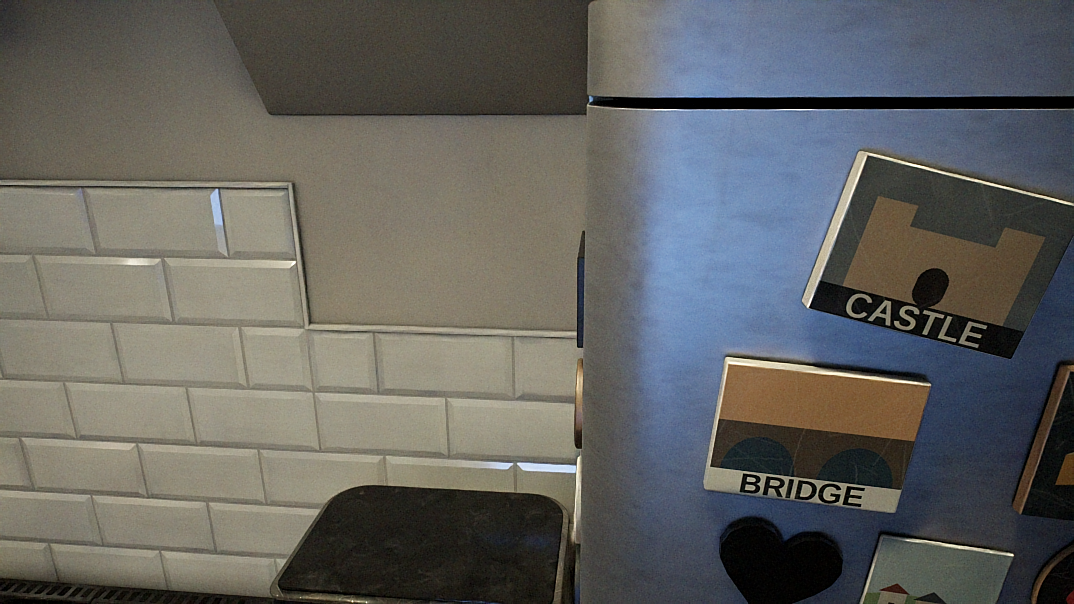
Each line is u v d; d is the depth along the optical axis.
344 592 0.854
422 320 1.050
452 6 0.813
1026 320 0.261
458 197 0.985
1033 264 0.254
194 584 1.250
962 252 0.255
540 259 1.001
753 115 0.258
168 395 1.130
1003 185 0.257
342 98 0.938
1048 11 0.238
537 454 1.093
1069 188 0.255
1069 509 0.286
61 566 1.270
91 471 1.195
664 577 0.327
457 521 0.985
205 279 1.058
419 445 1.110
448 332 1.042
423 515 0.999
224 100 0.977
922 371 0.282
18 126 1.021
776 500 0.308
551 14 0.811
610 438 0.318
